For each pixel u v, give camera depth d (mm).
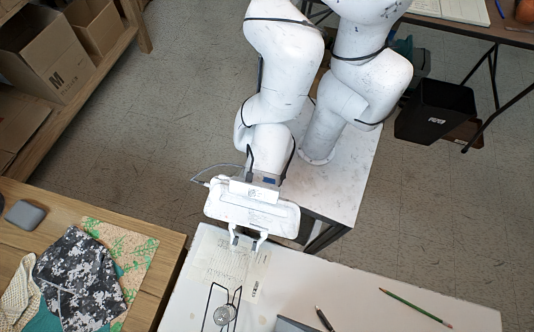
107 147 1637
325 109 645
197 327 579
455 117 1448
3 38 1365
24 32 1450
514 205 1572
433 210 1537
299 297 614
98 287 597
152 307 601
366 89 493
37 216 660
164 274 634
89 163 1583
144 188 1526
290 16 364
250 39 410
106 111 1758
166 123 1734
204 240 663
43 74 1314
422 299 622
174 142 1672
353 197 798
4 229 665
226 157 1639
